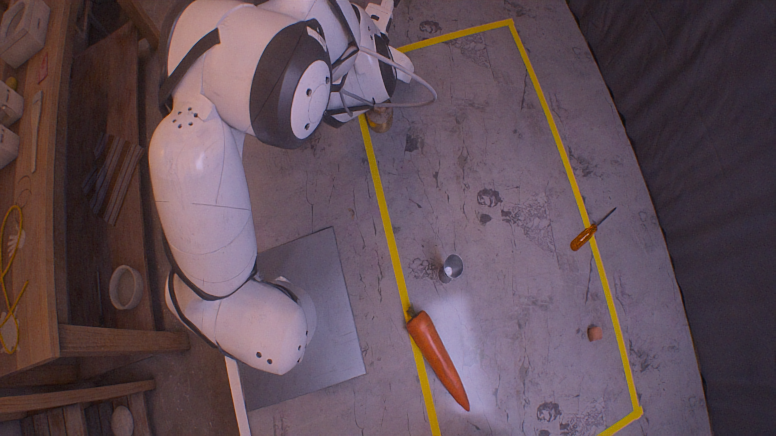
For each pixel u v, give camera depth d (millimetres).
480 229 910
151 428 1455
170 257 381
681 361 817
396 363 842
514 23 1053
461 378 832
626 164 946
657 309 852
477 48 1031
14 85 894
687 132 740
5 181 830
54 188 904
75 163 1553
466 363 839
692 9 624
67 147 1576
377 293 879
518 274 883
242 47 296
